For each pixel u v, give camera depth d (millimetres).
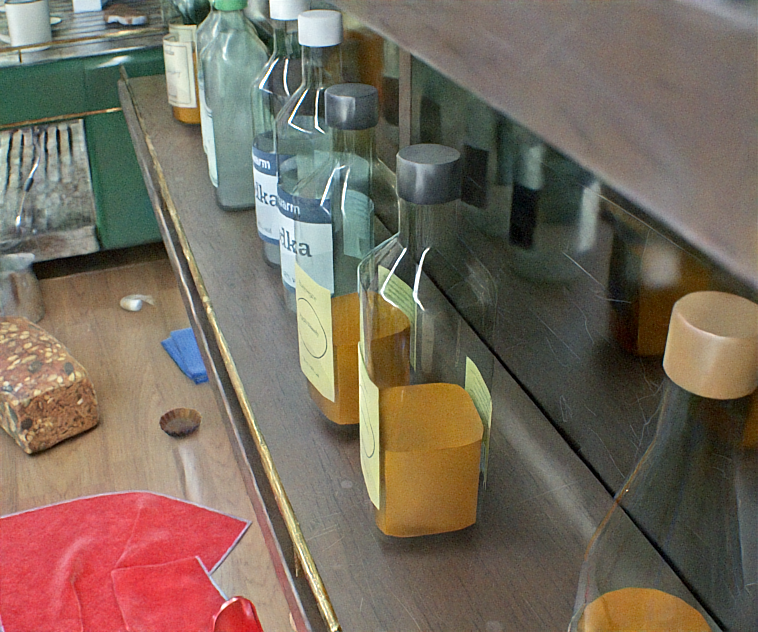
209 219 1026
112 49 1572
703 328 282
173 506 1203
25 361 1290
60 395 1279
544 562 571
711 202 117
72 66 1534
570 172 609
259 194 875
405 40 213
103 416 1379
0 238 1668
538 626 526
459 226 811
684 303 295
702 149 117
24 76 1511
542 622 528
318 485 637
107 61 1552
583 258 613
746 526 486
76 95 1558
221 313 844
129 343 1562
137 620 1016
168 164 1180
